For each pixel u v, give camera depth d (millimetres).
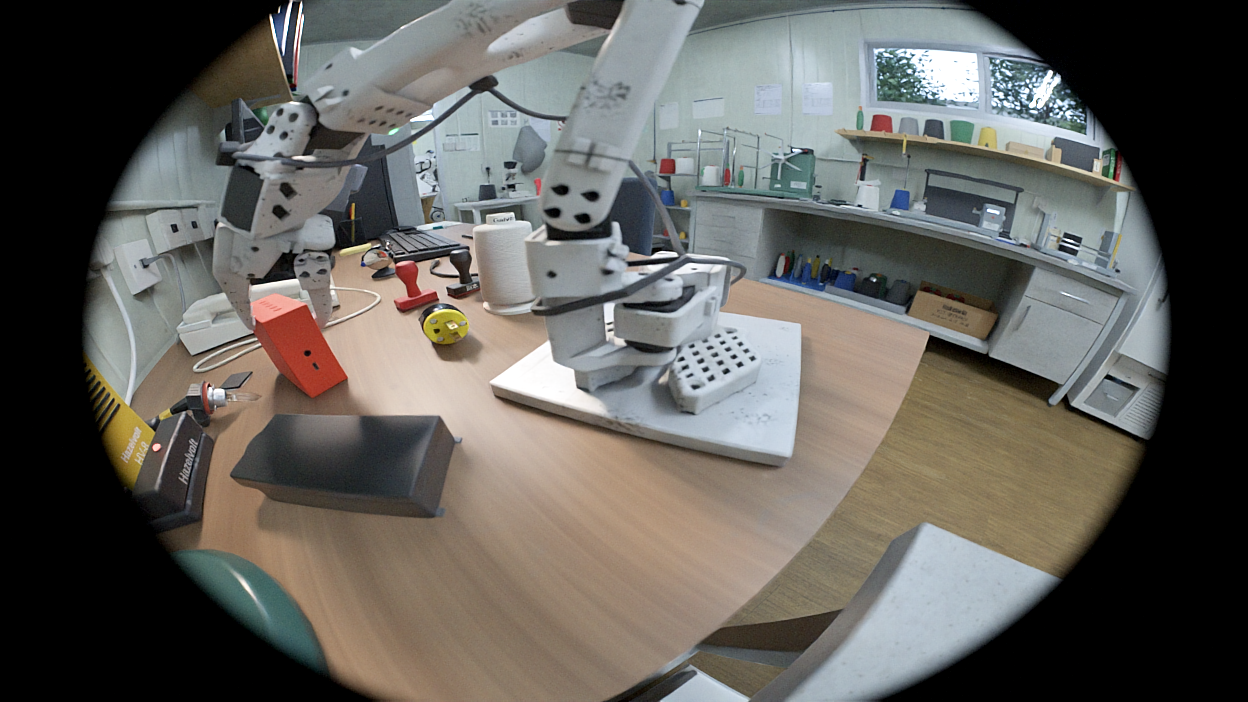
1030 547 398
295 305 169
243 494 99
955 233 1058
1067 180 786
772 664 136
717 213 1968
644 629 73
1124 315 589
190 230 328
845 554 582
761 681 298
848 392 193
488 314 313
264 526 86
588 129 92
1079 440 679
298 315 166
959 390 1141
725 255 2074
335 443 123
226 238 97
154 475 61
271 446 112
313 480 100
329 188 127
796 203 1558
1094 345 697
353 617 60
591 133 92
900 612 61
